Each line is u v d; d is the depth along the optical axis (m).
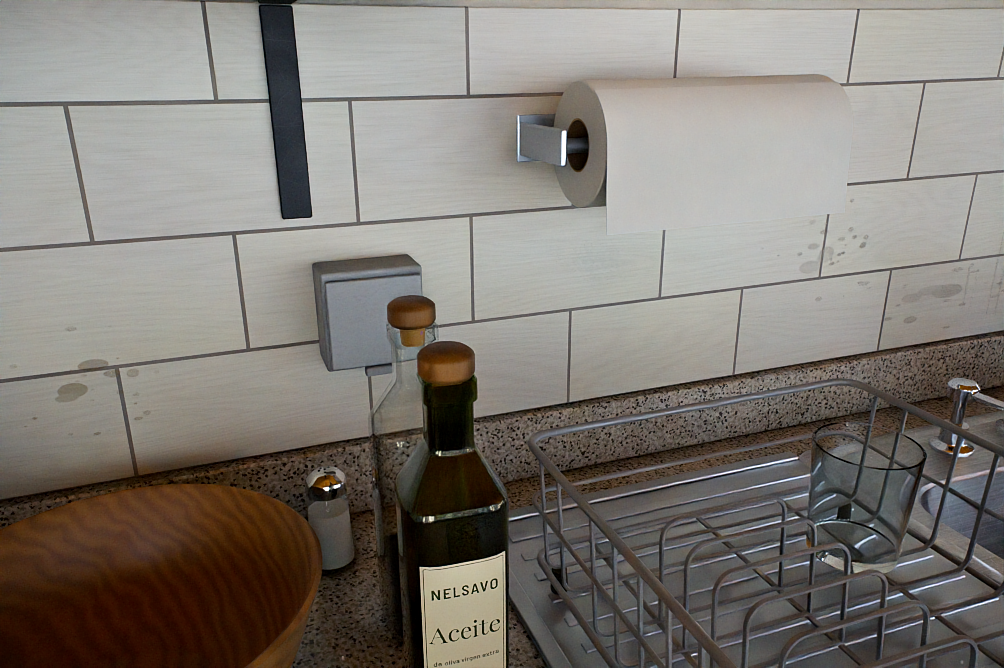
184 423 0.654
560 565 0.604
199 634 0.556
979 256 0.924
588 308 0.759
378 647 0.562
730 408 0.848
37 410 0.611
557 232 0.721
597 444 0.800
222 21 0.572
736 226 0.790
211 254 0.619
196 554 0.584
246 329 0.648
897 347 0.925
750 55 0.734
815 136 0.636
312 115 0.613
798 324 0.860
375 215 0.656
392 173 0.650
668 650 0.426
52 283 0.587
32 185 0.563
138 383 0.631
